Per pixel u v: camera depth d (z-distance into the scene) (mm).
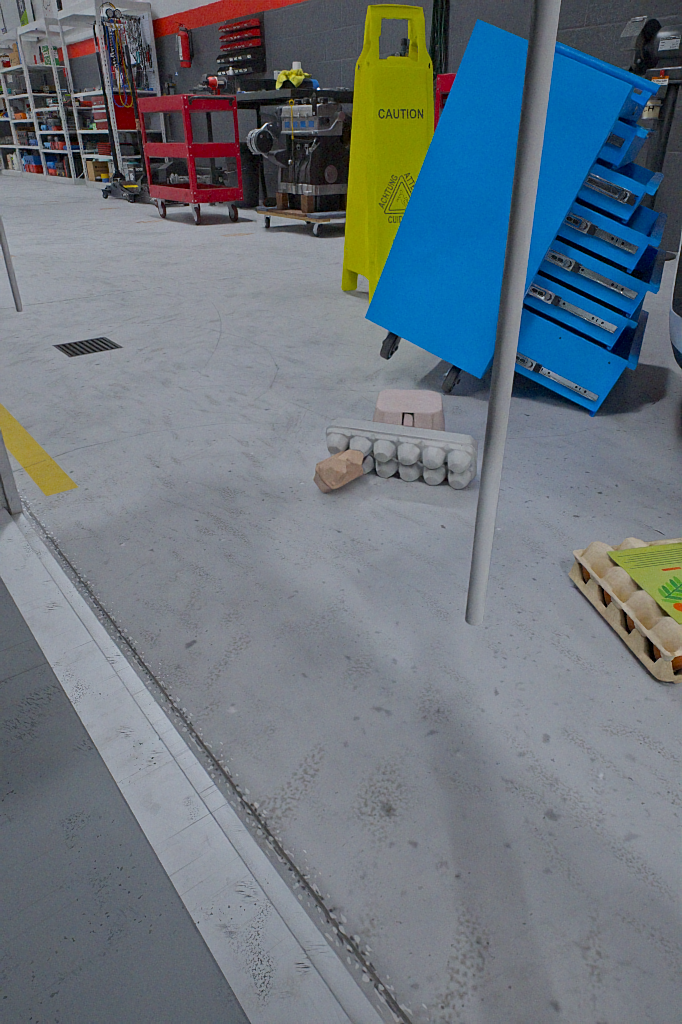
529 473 1307
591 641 875
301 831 638
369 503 1204
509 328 199
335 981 399
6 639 502
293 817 651
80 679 606
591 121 1272
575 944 548
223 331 2260
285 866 607
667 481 1275
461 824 644
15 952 310
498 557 1049
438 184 1436
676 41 3085
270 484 1271
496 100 1321
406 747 725
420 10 2246
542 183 1353
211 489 1254
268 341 2148
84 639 654
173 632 894
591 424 1525
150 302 2655
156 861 348
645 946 546
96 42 7974
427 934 555
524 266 191
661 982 523
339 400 1670
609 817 650
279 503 1205
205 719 761
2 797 382
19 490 1253
